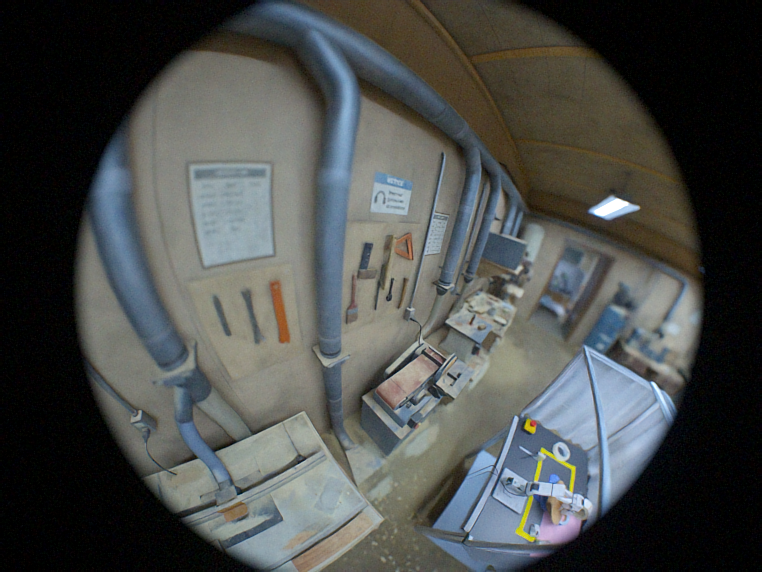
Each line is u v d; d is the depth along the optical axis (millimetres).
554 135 1000
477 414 1673
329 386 871
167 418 371
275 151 393
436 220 1083
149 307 234
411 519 778
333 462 593
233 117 274
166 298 326
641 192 906
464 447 1338
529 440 724
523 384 2066
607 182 1208
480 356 1740
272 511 348
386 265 879
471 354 1678
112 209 124
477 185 1009
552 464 567
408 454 1268
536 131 1076
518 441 728
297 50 226
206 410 403
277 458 543
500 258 1752
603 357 544
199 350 441
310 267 651
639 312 1829
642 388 390
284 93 318
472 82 719
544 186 2512
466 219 1108
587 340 2450
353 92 337
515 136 1320
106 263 138
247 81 242
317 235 523
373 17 281
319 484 495
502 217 2166
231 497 308
